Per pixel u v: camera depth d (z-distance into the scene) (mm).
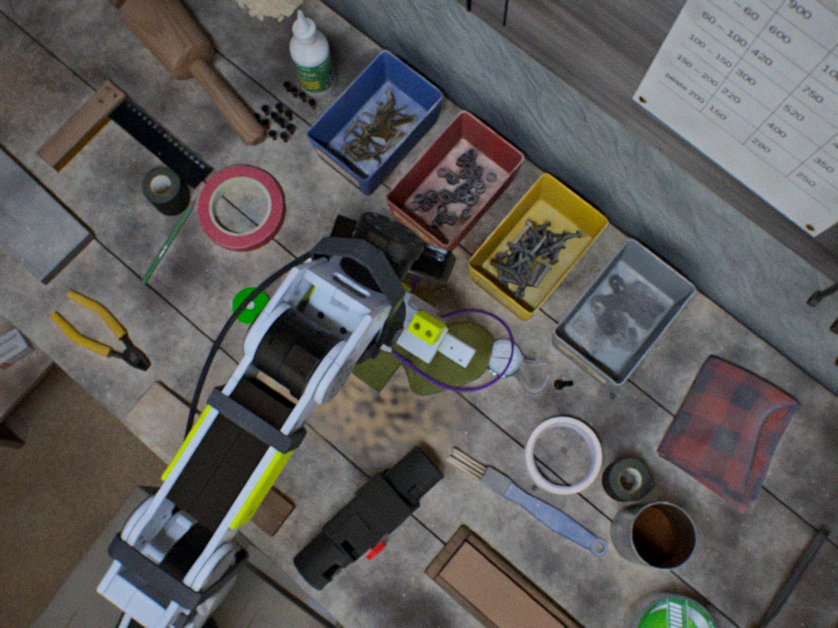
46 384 1967
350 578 1018
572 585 1013
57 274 1105
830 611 1003
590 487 1039
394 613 1008
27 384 1744
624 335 1068
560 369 1072
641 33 704
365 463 1048
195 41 1112
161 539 719
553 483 1040
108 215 1125
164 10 1112
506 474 1043
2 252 1115
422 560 1021
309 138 1071
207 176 1136
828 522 1026
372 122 1125
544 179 1068
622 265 1099
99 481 1916
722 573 1014
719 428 1017
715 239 961
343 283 711
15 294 1102
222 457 661
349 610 1009
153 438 1040
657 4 661
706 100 714
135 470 1920
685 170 828
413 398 1066
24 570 1874
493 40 949
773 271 928
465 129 1115
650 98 769
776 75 631
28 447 1935
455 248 1109
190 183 1124
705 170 803
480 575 984
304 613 1008
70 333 1076
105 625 1008
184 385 1073
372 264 681
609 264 1033
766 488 1036
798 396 1061
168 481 663
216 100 1119
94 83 1169
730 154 752
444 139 1089
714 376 1039
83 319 1094
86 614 1011
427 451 1051
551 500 1036
